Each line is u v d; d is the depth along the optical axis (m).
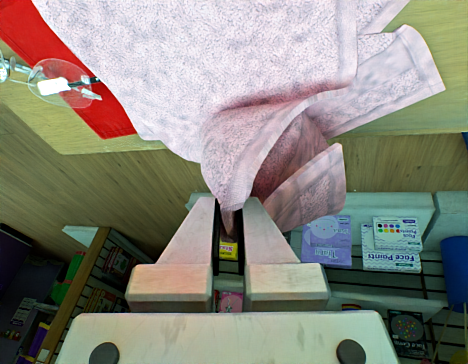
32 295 4.731
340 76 0.178
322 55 0.179
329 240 1.719
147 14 0.170
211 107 0.218
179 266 0.083
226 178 0.119
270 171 0.161
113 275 2.907
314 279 0.080
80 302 2.690
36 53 0.246
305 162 0.203
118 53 0.193
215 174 0.126
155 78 0.208
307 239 1.850
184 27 0.174
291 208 0.143
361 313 0.069
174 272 0.082
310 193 0.147
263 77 0.197
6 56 0.256
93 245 2.985
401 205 1.651
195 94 0.209
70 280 3.283
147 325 0.067
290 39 0.175
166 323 0.067
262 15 0.162
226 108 0.220
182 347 0.063
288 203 0.139
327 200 0.160
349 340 0.062
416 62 0.187
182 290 0.077
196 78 0.201
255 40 0.176
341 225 1.753
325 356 0.062
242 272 0.107
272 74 0.195
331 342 0.064
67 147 0.358
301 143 0.191
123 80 0.212
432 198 1.682
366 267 1.674
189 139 0.257
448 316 1.568
